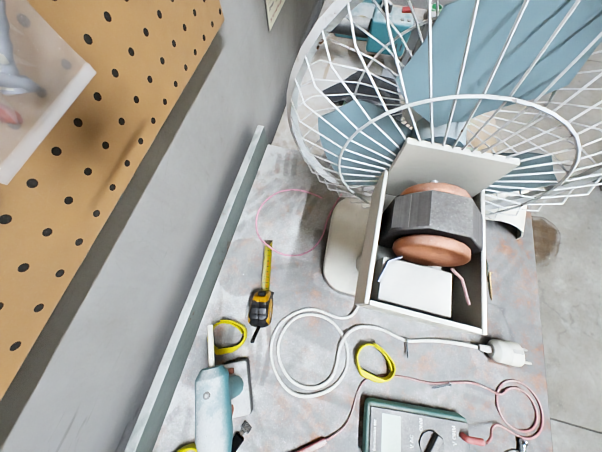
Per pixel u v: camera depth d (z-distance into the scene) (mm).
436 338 419
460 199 183
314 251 476
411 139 189
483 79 178
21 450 210
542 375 398
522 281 453
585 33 147
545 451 363
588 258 1326
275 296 446
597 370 1134
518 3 135
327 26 167
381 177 238
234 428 375
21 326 167
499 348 385
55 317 212
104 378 284
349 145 283
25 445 212
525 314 432
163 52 231
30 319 171
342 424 376
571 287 1271
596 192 1472
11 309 159
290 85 221
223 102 401
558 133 1635
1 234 146
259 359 409
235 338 421
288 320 431
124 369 314
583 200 1453
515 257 469
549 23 143
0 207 142
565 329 1199
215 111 384
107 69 184
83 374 254
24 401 203
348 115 252
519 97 194
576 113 1697
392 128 251
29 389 205
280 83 667
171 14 230
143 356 347
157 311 355
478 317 186
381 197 220
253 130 555
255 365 406
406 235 198
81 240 195
